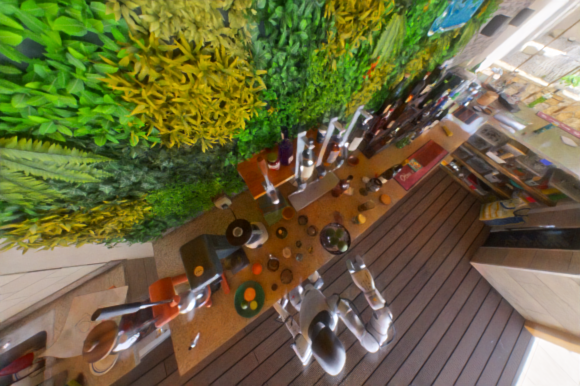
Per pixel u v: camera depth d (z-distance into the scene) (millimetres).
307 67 508
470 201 2117
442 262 1721
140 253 969
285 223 1003
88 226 512
